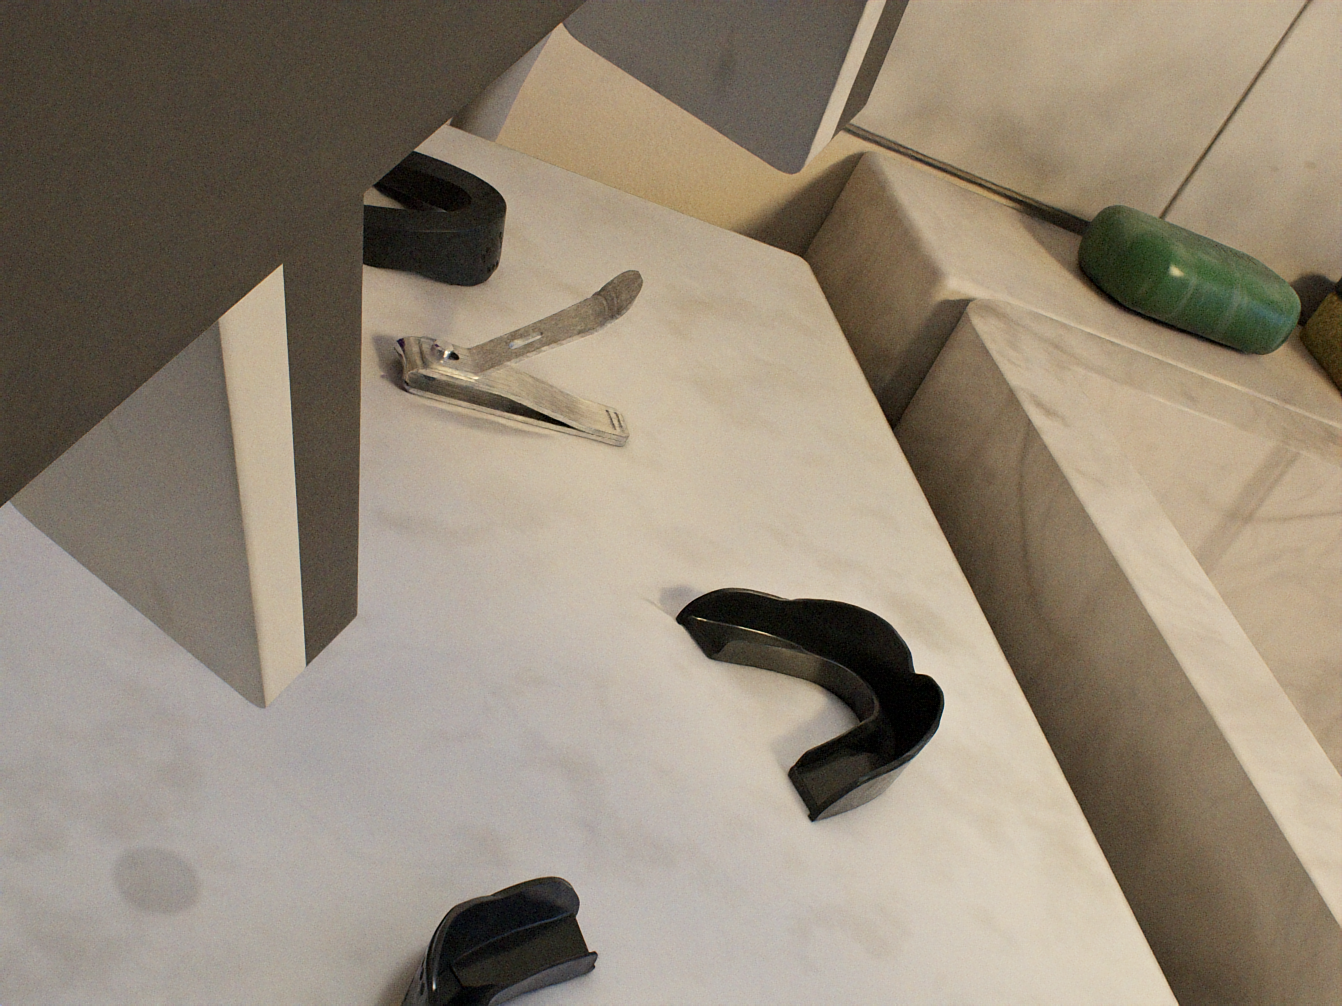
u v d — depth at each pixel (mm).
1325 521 652
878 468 533
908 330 616
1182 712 447
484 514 415
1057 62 670
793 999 333
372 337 456
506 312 502
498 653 376
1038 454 529
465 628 377
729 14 110
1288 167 716
